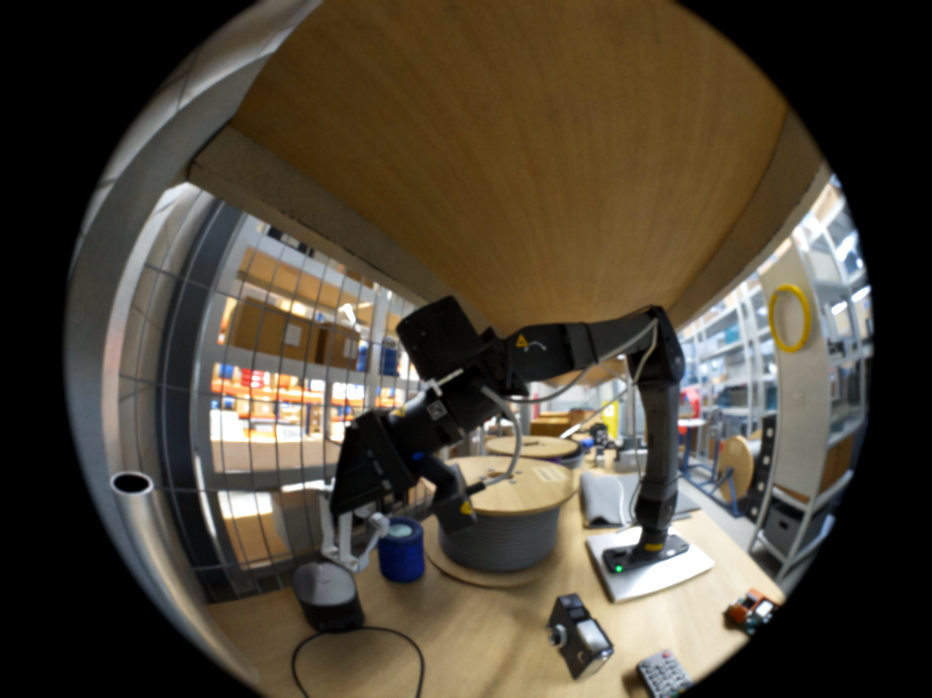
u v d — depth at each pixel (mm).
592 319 762
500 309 735
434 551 337
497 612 183
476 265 483
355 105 132
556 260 437
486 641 125
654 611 94
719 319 1749
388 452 160
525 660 84
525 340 227
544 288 568
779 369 441
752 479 619
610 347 244
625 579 185
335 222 273
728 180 116
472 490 178
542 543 299
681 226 249
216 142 74
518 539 288
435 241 402
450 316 210
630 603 133
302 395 334
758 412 965
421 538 283
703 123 71
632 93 88
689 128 90
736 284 236
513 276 521
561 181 242
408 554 256
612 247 361
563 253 410
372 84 111
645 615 95
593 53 61
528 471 451
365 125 161
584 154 190
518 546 286
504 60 92
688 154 124
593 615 138
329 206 259
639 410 4711
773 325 475
